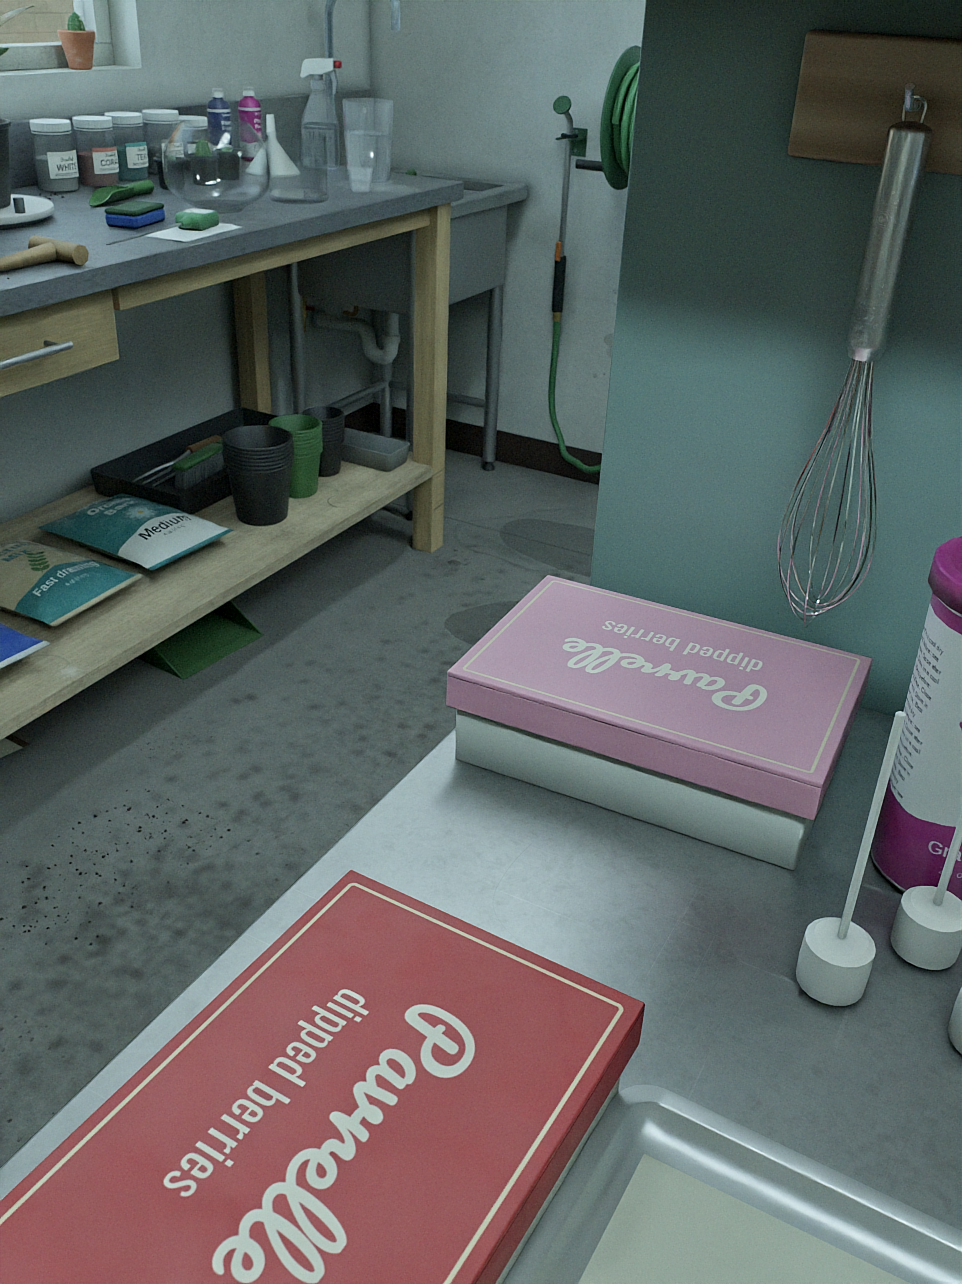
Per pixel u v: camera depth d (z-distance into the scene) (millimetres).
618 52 2862
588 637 673
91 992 1653
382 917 466
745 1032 499
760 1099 469
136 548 2247
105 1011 1624
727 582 747
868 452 631
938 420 641
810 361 661
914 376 637
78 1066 1540
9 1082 1513
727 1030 500
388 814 619
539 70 2975
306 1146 373
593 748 611
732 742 585
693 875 587
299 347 3073
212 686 2370
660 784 607
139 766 2123
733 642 675
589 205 3064
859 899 576
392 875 577
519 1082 399
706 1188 429
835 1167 443
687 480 730
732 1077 478
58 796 2037
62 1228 345
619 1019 425
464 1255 344
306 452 2567
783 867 595
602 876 583
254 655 2484
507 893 570
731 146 632
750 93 616
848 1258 407
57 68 2387
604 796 627
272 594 2729
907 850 566
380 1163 369
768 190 632
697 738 587
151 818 1996
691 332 688
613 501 762
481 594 2774
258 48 2788
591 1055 410
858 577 703
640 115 648
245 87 2620
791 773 564
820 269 637
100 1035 1587
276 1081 395
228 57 2708
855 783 661
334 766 2149
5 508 2487
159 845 1935
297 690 2370
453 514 3180
